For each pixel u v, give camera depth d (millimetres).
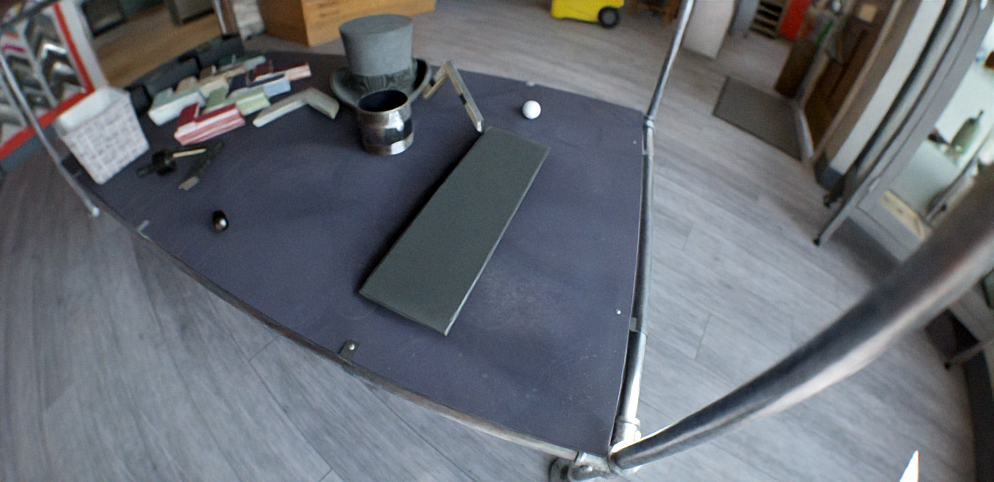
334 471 509
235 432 519
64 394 446
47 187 934
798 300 826
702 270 885
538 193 648
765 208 1108
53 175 997
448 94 909
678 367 690
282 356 643
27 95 962
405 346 429
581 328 464
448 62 716
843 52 1407
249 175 638
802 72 1960
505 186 611
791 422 587
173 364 581
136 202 562
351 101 833
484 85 962
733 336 745
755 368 685
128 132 623
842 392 624
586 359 433
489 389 399
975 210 55
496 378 409
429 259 501
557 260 542
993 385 439
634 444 315
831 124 1295
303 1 1704
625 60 2038
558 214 613
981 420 430
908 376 629
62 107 1231
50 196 895
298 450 523
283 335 443
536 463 553
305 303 455
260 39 2160
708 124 1524
